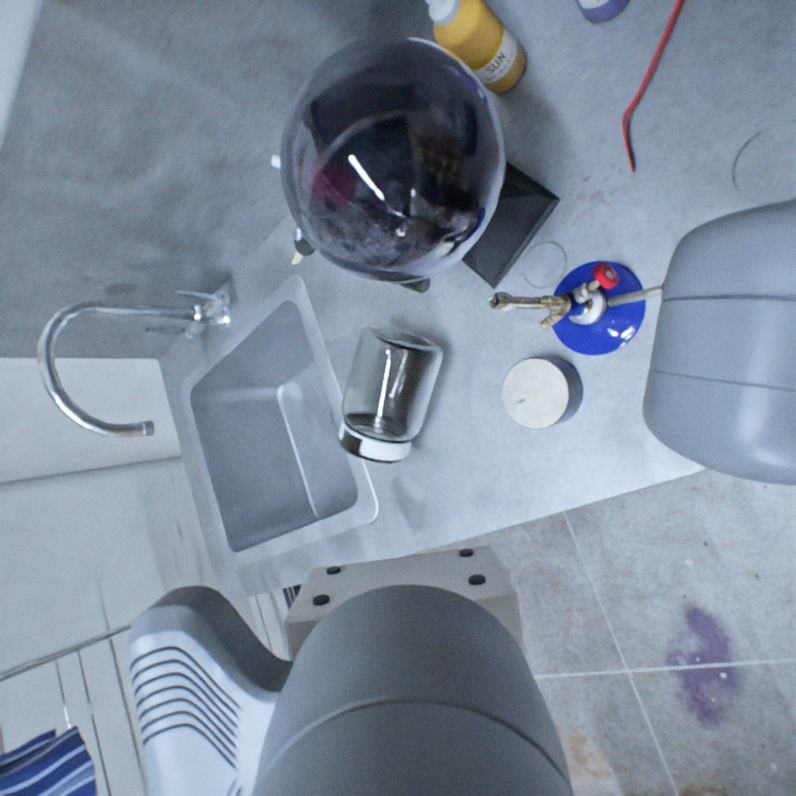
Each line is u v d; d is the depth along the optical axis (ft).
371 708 0.292
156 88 1.741
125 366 3.773
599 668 4.646
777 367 0.524
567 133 1.693
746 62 1.351
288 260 2.716
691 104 1.446
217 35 1.638
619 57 1.565
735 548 3.872
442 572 0.585
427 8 1.808
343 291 2.454
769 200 1.342
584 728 4.774
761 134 1.342
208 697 0.405
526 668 0.402
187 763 0.402
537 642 5.053
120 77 1.655
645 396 0.701
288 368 3.760
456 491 2.095
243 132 2.067
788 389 0.521
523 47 1.772
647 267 1.560
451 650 0.351
